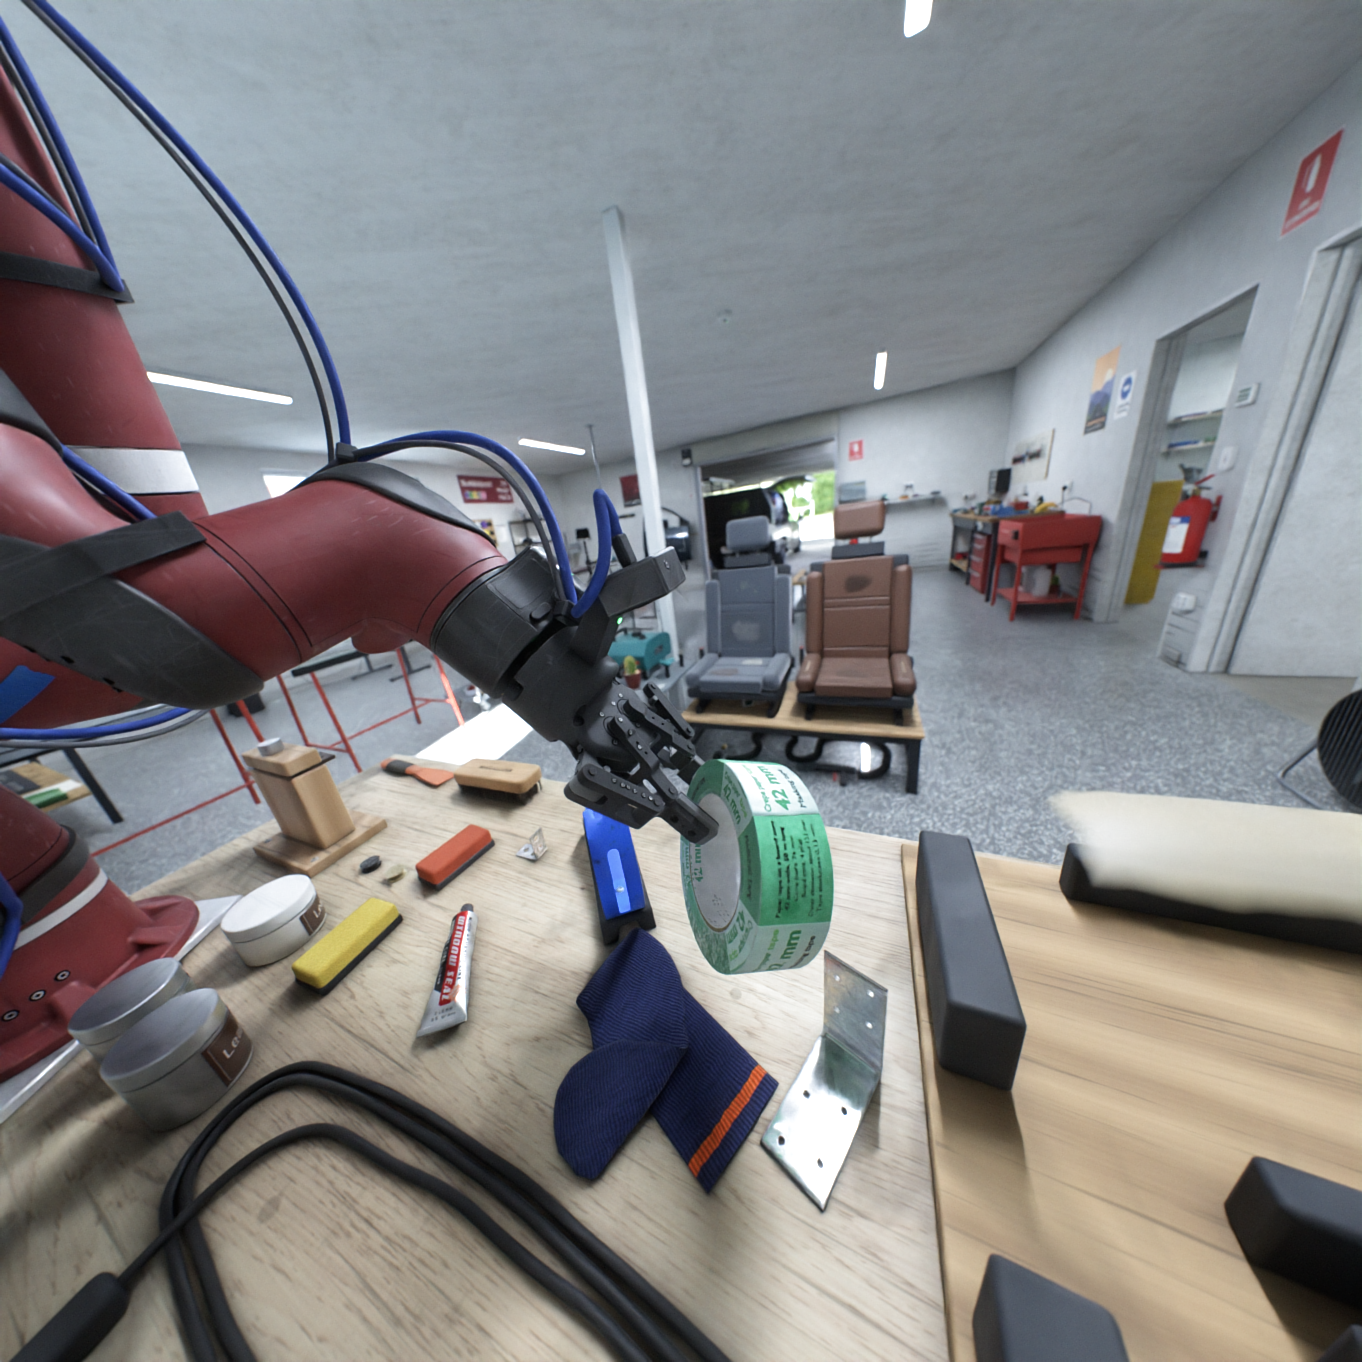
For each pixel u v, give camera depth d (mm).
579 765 259
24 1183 272
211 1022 300
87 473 222
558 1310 200
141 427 315
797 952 216
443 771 720
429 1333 199
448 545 263
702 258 2432
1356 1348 140
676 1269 206
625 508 8780
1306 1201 165
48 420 280
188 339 2504
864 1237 208
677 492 8212
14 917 336
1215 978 277
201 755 3485
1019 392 5555
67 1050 342
